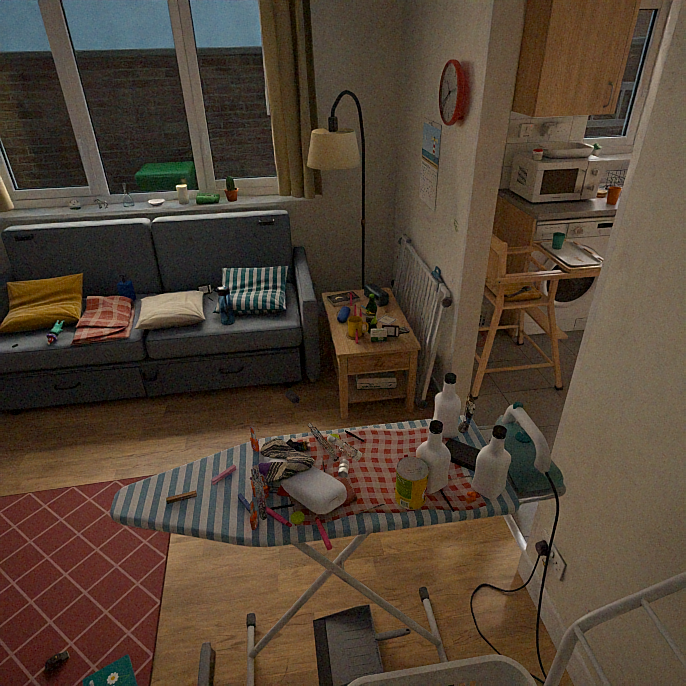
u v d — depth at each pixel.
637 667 1.349
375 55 3.047
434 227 2.722
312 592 1.588
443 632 1.820
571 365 3.273
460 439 1.410
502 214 3.555
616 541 1.390
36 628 1.852
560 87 2.993
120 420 2.875
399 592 1.954
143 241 3.199
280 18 2.732
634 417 1.270
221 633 1.831
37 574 2.041
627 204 1.225
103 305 3.018
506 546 2.122
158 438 2.739
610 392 1.356
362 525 1.168
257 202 3.367
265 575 2.026
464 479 1.281
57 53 2.937
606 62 2.959
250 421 2.848
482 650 1.764
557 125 3.374
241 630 1.839
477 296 2.447
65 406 2.995
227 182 3.340
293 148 3.089
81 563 2.081
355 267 3.749
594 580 1.514
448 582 1.986
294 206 3.447
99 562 2.083
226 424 2.829
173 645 1.797
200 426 2.818
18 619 1.882
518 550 2.104
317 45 2.975
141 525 1.192
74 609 1.912
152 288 3.340
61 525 2.247
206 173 3.399
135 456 2.622
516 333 3.565
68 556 2.110
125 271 3.266
